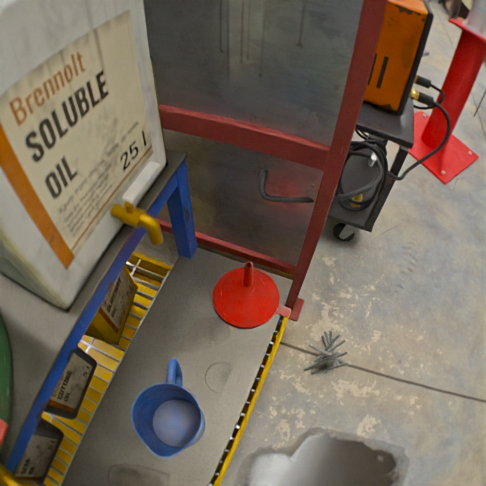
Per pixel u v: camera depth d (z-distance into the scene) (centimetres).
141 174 43.8
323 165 58.7
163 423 59.6
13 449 31.4
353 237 120.5
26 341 38.8
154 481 53.1
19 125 24.2
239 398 63.4
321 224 71.2
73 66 27.3
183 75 54.9
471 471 75.9
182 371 66.0
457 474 76.2
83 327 43.8
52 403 62.5
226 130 60.4
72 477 51.5
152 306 73.6
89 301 42.9
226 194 77.2
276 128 57.8
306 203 70.0
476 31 97.6
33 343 38.7
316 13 38.3
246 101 55.3
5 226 26.9
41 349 38.4
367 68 41.1
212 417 61.1
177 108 61.5
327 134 54.7
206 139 65.9
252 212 78.9
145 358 67.1
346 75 44.6
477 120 182.4
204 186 77.8
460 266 119.4
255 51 46.8
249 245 90.1
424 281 115.7
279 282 77.6
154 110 45.1
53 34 22.9
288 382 96.6
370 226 106.5
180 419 60.2
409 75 72.5
